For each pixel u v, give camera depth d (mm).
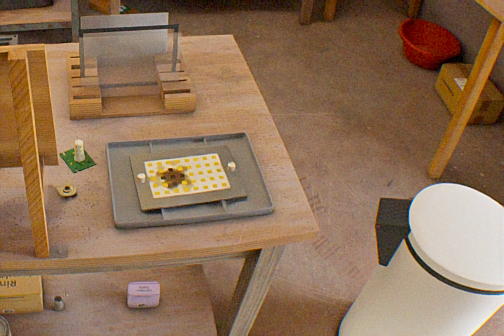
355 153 2113
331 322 1497
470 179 1896
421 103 2325
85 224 864
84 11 3196
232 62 1201
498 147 2024
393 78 2505
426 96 2364
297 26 2952
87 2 3281
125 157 978
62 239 841
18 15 2793
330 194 1949
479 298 979
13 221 876
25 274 895
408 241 1097
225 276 1710
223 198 868
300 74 2591
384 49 2719
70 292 1494
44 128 787
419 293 1066
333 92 2456
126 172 948
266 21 3009
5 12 2826
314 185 1997
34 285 1410
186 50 1249
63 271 891
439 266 1000
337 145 2164
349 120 2284
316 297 1585
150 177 920
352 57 2678
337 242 1757
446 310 1032
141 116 1073
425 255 1032
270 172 923
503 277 951
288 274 1680
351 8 3094
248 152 963
